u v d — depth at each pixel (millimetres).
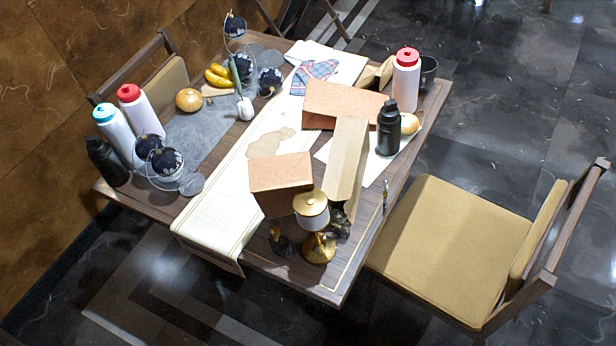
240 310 1998
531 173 2268
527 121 2468
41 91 1804
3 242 1869
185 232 1368
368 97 1577
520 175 2267
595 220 2082
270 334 1922
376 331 1885
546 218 1236
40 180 1927
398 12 3163
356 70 1724
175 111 1693
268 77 1616
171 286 2100
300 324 1935
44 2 1703
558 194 1276
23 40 1680
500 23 2981
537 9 3028
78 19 1844
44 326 2047
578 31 2858
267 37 1904
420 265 1525
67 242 2158
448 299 1450
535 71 2687
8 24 1617
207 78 1727
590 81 2595
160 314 2025
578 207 1149
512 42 2859
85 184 2141
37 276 2070
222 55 1863
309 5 3321
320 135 1549
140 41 2155
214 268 2133
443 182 1722
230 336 1934
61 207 2064
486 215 1612
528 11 3026
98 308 2072
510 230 1569
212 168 1511
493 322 1329
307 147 1521
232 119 1636
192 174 1488
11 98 1710
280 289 2038
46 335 2020
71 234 2163
